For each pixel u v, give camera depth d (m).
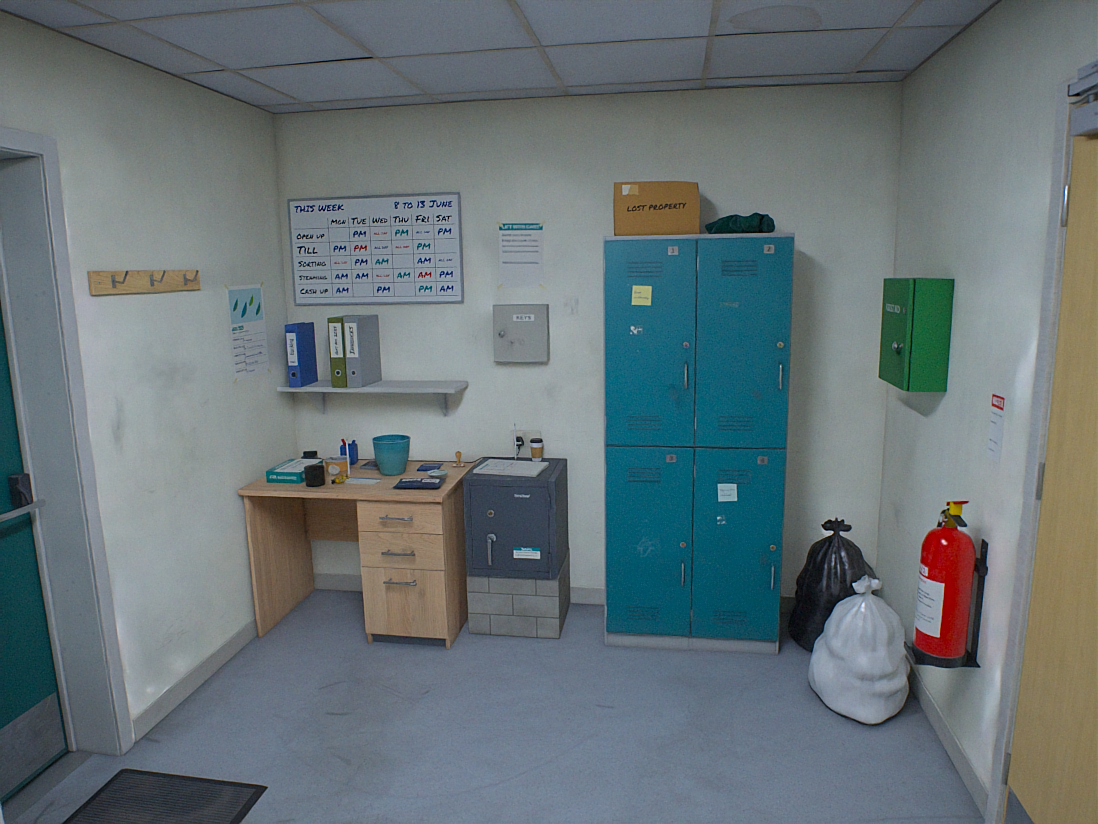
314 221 3.660
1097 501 1.682
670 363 3.076
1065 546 1.820
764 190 3.324
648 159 3.378
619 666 3.182
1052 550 1.884
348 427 3.836
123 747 2.603
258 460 3.526
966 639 2.312
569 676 3.110
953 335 2.584
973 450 2.401
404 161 3.552
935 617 2.295
